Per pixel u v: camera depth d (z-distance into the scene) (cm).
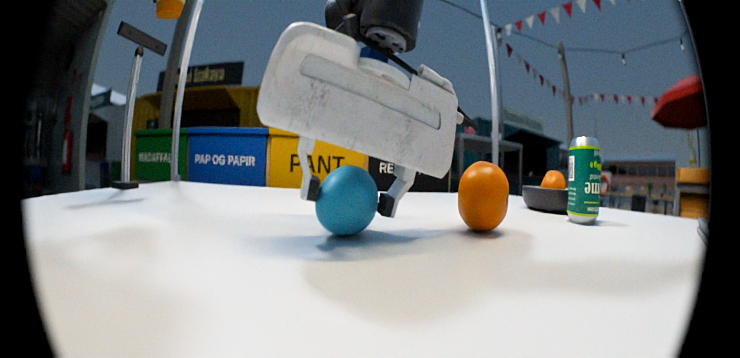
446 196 65.2
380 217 31.8
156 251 10.4
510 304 9.0
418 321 8.8
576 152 23.3
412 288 11.9
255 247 16.0
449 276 13.2
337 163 82.6
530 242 18.3
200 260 11.5
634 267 6.5
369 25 18.3
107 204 14.9
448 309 9.5
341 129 17.9
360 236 22.0
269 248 16.3
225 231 18.4
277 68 14.9
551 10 264.5
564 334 5.4
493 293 10.4
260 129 75.3
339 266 14.6
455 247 18.9
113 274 5.5
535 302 8.5
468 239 21.1
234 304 8.4
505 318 8.0
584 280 8.7
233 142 74.2
